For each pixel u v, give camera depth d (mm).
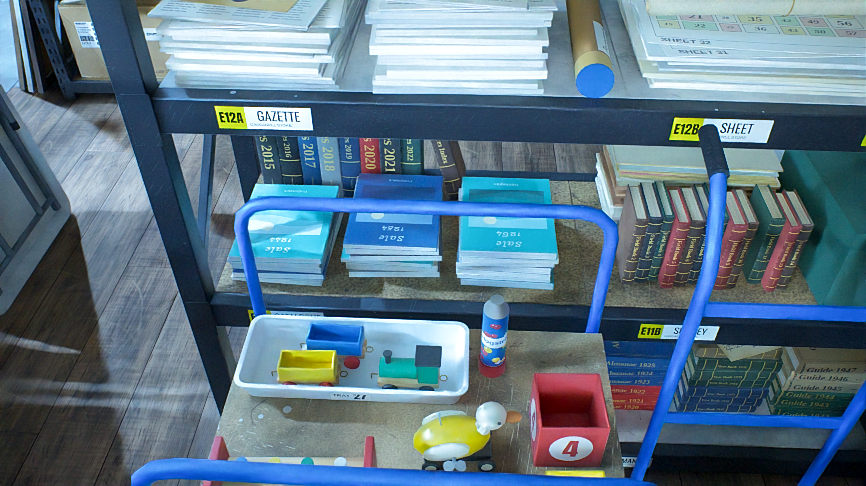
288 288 1658
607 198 1810
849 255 1498
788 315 1156
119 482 1975
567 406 1265
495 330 1258
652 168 1686
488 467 1182
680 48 1251
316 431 1254
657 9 1315
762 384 1928
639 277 1658
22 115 3405
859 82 1248
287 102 1268
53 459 2028
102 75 3464
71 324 2411
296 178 1879
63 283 2557
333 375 1282
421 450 1169
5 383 2227
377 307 1612
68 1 3265
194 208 2873
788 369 1920
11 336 2371
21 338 2365
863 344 1600
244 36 1232
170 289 2534
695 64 1261
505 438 1243
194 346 2340
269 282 1673
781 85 1275
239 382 1271
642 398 1978
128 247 2700
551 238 1609
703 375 1897
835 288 1562
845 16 1350
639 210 1570
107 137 3258
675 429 1982
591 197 1908
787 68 1255
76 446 2060
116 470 2003
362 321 1379
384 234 1651
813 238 1637
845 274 1534
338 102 1265
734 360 1817
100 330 2391
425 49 1229
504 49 1229
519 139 1294
